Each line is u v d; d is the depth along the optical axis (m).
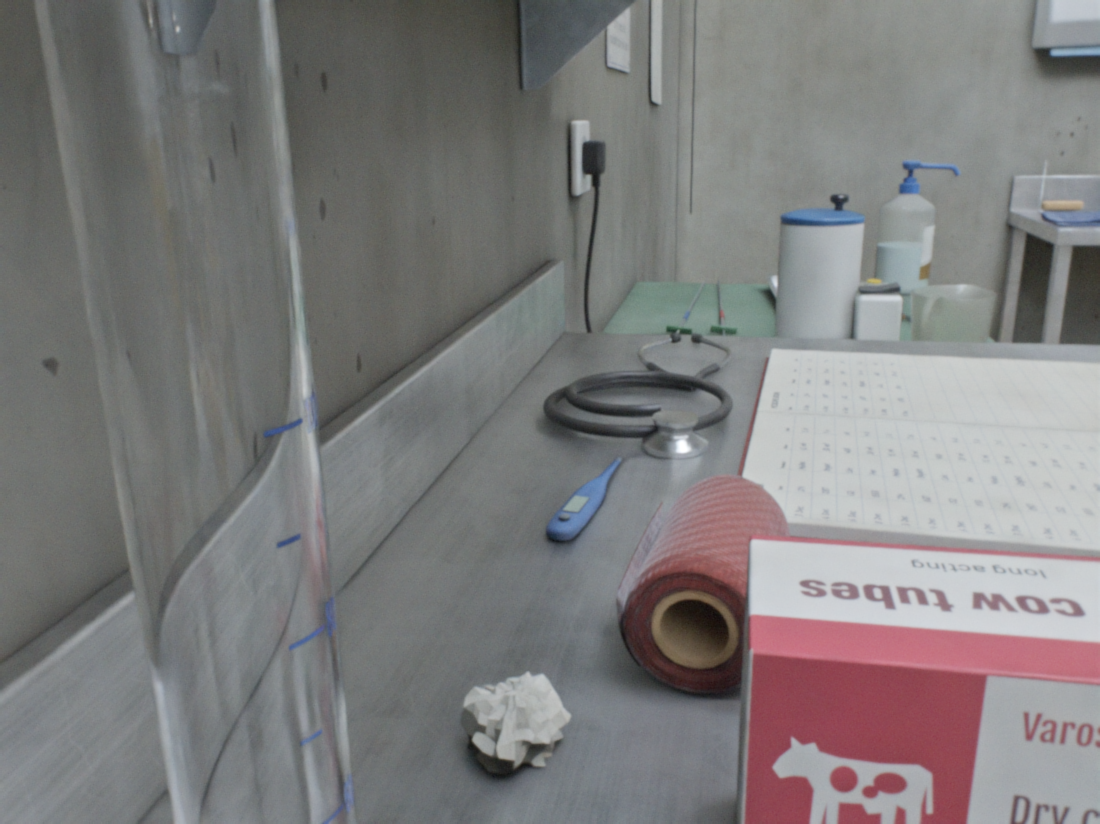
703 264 2.771
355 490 0.490
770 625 0.246
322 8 0.465
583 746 0.357
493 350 0.748
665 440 0.656
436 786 0.337
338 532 0.471
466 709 0.351
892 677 0.229
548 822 0.319
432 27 0.623
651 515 0.561
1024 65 2.453
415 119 0.599
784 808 0.246
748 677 0.238
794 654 0.233
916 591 0.261
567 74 1.076
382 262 0.555
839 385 0.771
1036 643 0.235
